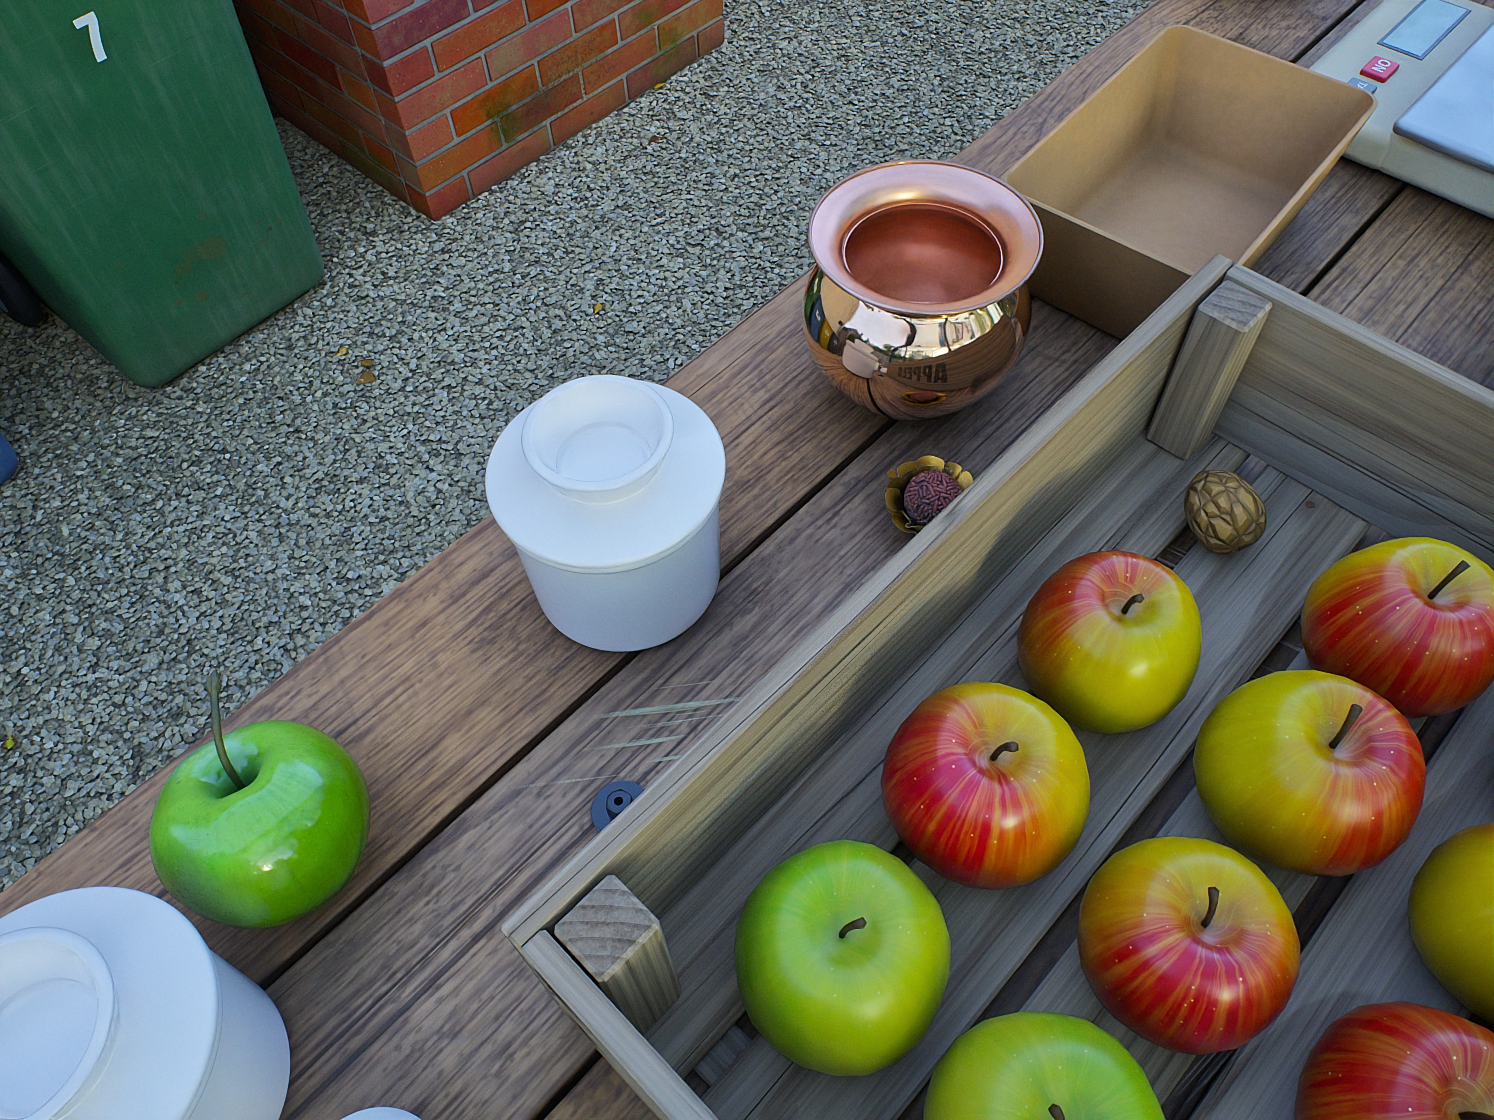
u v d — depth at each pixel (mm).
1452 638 399
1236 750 386
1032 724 380
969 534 418
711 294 1902
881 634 408
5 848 1368
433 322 1878
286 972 415
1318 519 504
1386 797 364
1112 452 513
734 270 1928
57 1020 328
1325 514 505
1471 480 451
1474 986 357
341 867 395
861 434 557
